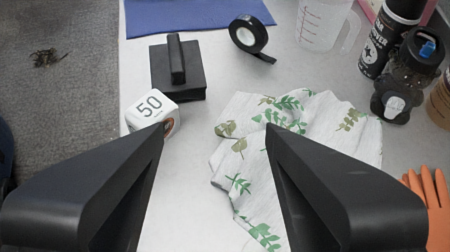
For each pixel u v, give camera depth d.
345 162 0.099
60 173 0.087
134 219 0.113
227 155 0.521
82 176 0.087
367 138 0.548
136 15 0.695
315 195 0.092
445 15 0.653
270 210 0.491
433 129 0.573
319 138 0.547
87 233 0.075
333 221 0.080
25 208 0.071
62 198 0.075
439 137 0.565
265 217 0.486
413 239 0.072
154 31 0.670
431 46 0.430
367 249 0.072
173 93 0.561
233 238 0.473
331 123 0.559
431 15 0.684
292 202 0.118
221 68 0.629
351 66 0.642
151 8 0.708
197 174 0.522
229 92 0.601
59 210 0.071
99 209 0.082
